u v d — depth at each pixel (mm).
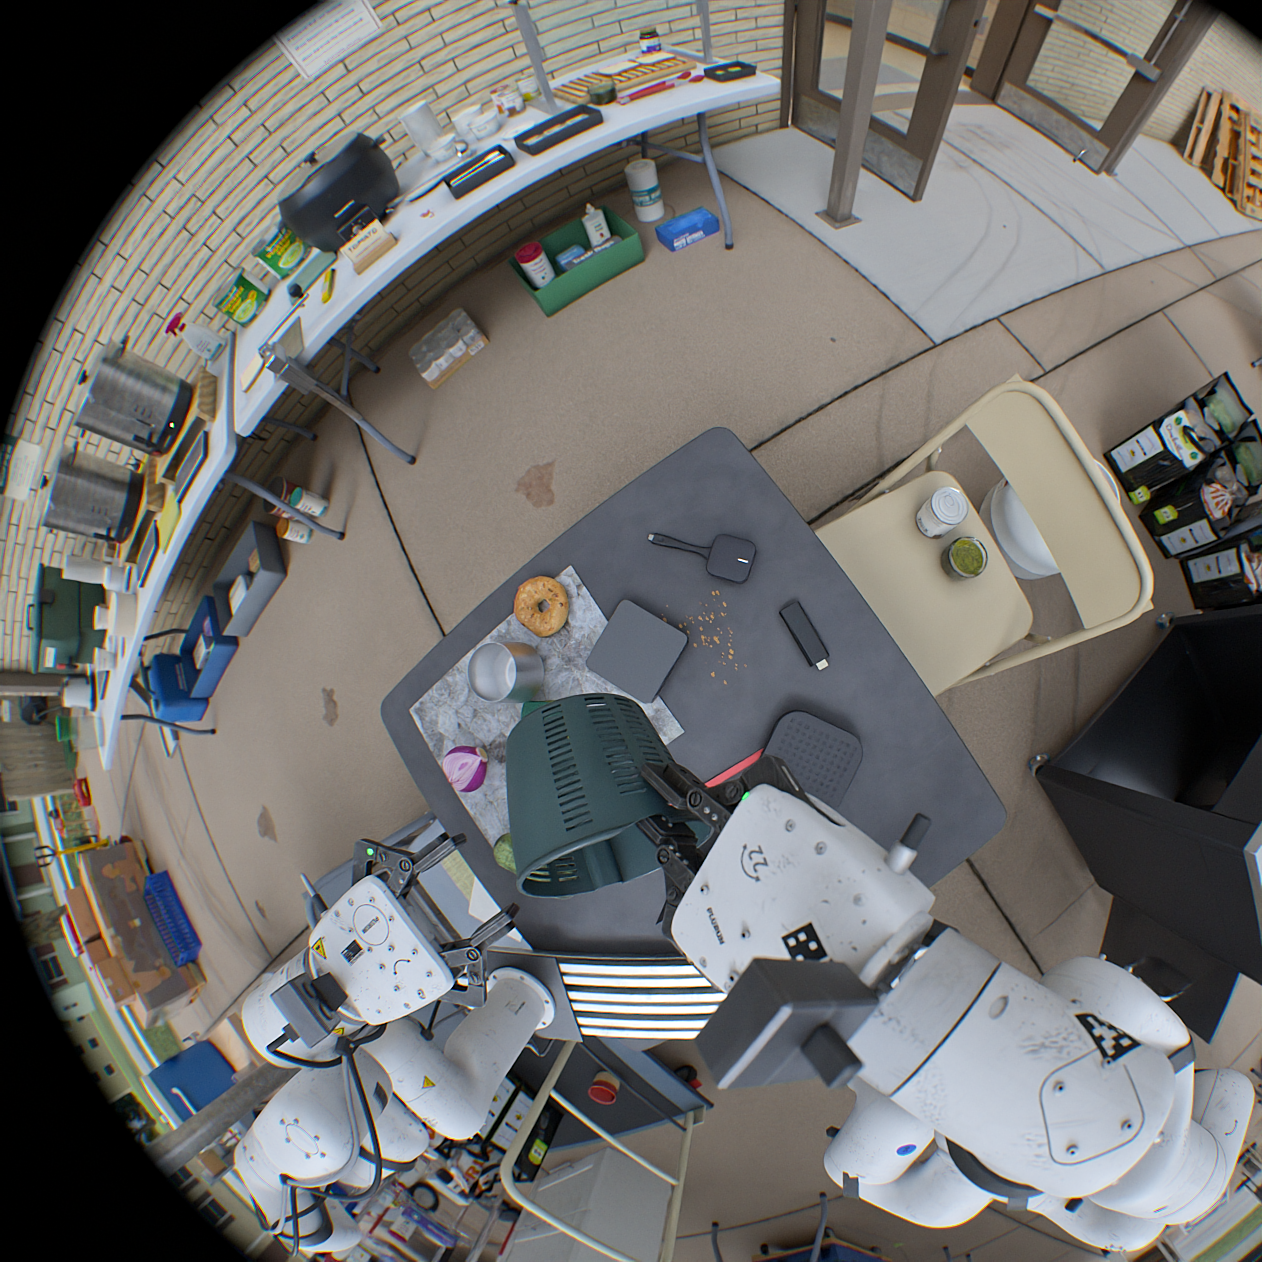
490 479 1405
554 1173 1255
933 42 592
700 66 711
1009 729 1383
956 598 956
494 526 1399
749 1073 108
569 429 1411
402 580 1392
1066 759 1240
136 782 1337
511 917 275
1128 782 1238
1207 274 1482
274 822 1353
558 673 673
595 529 683
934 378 1423
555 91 678
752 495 685
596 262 1308
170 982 933
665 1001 618
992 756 1380
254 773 1360
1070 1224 164
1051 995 138
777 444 1410
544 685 672
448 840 273
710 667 677
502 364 1421
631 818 255
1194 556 1313
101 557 594
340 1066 190
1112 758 1241
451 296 1437
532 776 269
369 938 227
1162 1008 154
